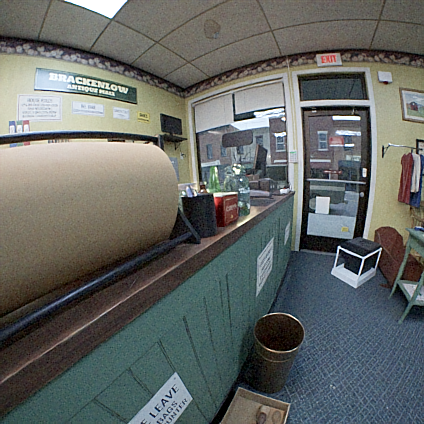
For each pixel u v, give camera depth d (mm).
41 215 108
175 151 2509
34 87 621
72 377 118
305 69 1447
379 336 863
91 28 606
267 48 1358
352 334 958
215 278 409
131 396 197
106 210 176
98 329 148
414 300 783
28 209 96
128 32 841
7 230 79
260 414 544
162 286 239
